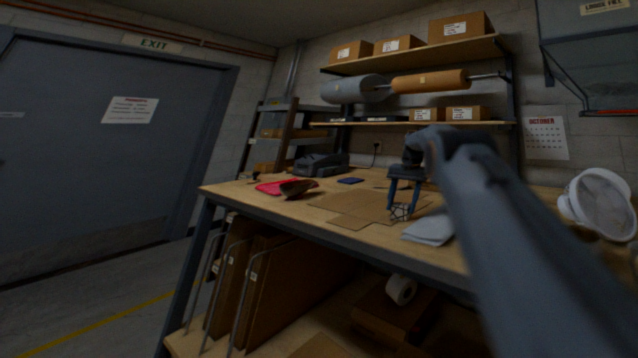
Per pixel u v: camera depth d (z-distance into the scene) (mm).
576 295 112
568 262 137
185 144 1965
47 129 1453
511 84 1163
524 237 154
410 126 1454
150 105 1824
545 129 1084
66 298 1199
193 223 1890
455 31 1121
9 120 1357
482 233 170
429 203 785
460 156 268
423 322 872
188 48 1982
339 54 1511
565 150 1022
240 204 813
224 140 2119
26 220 1366
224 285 903
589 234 472
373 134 1579
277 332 871
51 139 1460
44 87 1460
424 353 700
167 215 1835
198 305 1150
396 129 1499
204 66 2108
